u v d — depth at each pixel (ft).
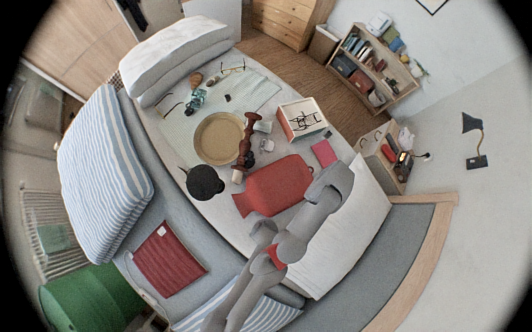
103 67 1.920
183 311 1.371
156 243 1.494
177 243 1.586
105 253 0.962
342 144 2.354
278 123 2.203
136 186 1.253
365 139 3.323
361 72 4.417
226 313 0.708
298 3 2.697
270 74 2.352
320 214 0.993
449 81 1.835
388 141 2.448
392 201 2.357
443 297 0.445
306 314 1.628
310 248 1.682
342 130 4.594
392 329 0.567
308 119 1.841
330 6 2.756
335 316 1.257
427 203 1.487
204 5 2.191
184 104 1.976
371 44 3.265
